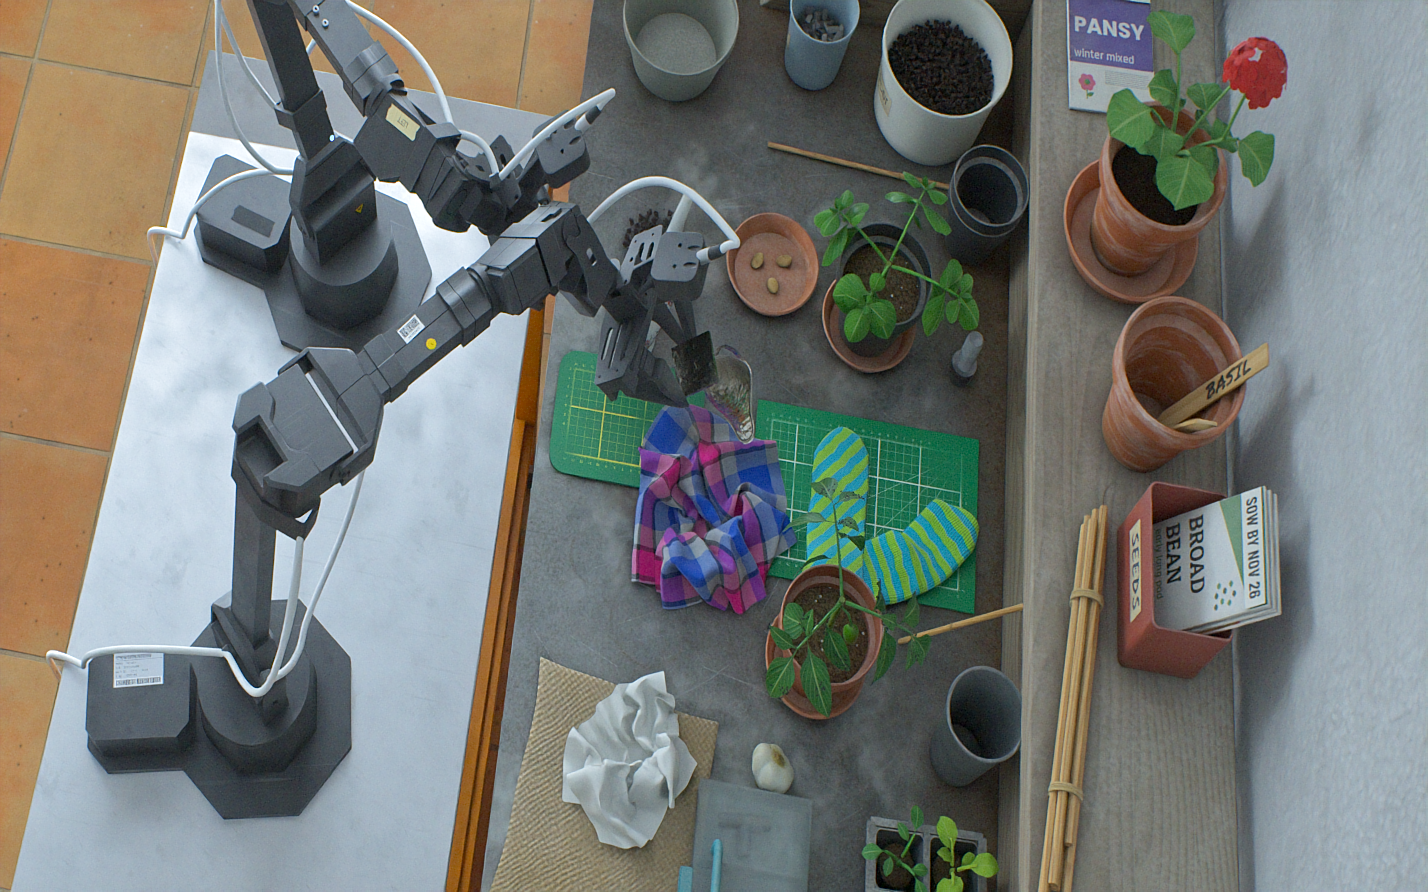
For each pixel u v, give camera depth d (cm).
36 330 283.7
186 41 304.3
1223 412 118.9
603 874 166.1
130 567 179.0
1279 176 124.9
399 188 195.7
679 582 176.2
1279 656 115.6
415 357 141.5
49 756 171.8
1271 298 123.7
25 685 262.4
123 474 182.6
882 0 198.1
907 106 188.6
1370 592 103.5
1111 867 115.1
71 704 173.7
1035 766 117.4
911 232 192.3
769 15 202.1
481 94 301.8
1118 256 128.3
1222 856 115.5
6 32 304.1
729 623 175.6
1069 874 113.4
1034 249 132.0
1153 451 121.1
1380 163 108.9
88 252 289.2
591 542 178.4
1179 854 115.5
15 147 295.9
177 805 170.3
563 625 175.1
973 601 176.7
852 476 180.4
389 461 183.8
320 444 136.7
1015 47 200.4
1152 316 121.3
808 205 193.2
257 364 187.5
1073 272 131.1
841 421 183.5
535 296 143.7
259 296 190.5
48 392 279.8
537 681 173.0
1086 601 119.5
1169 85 120.4
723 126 196.6
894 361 184.5
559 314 187.7
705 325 187.6
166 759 171.0
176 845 168.9
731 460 180.5
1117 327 129.5
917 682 173.8
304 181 174.5
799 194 193.7
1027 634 121.4
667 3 200.5
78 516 272.3
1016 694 161.5
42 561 269.5
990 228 181.4
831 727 172.0
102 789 170.7
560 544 178.2
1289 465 117.3
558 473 181.0
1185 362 122.9
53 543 270.6
